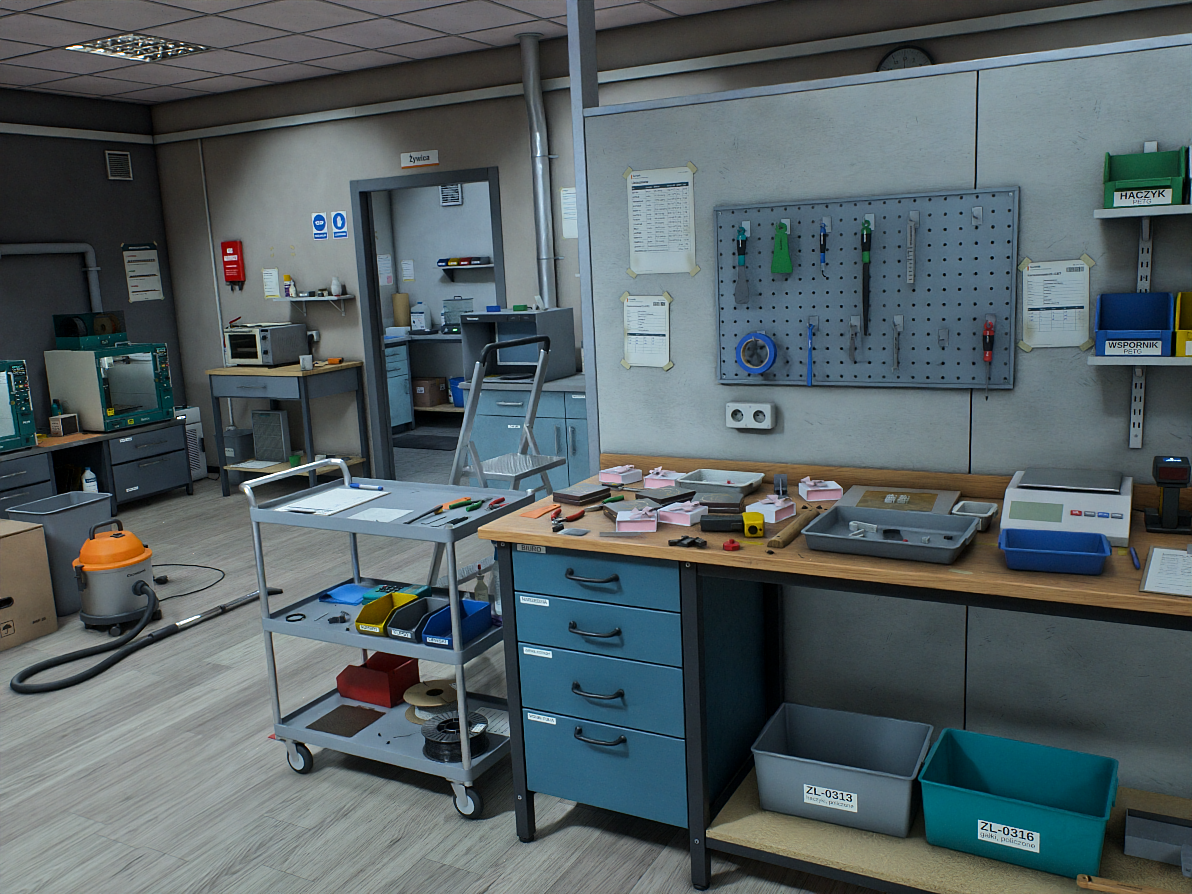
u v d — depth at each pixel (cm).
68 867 281.7
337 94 688.9
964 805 236.3
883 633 291.4
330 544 591.9
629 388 315.5
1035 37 487.4
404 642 291.7
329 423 747.4
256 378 691.2
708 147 289.4
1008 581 204.9
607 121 302.5
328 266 720.4
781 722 280.0
